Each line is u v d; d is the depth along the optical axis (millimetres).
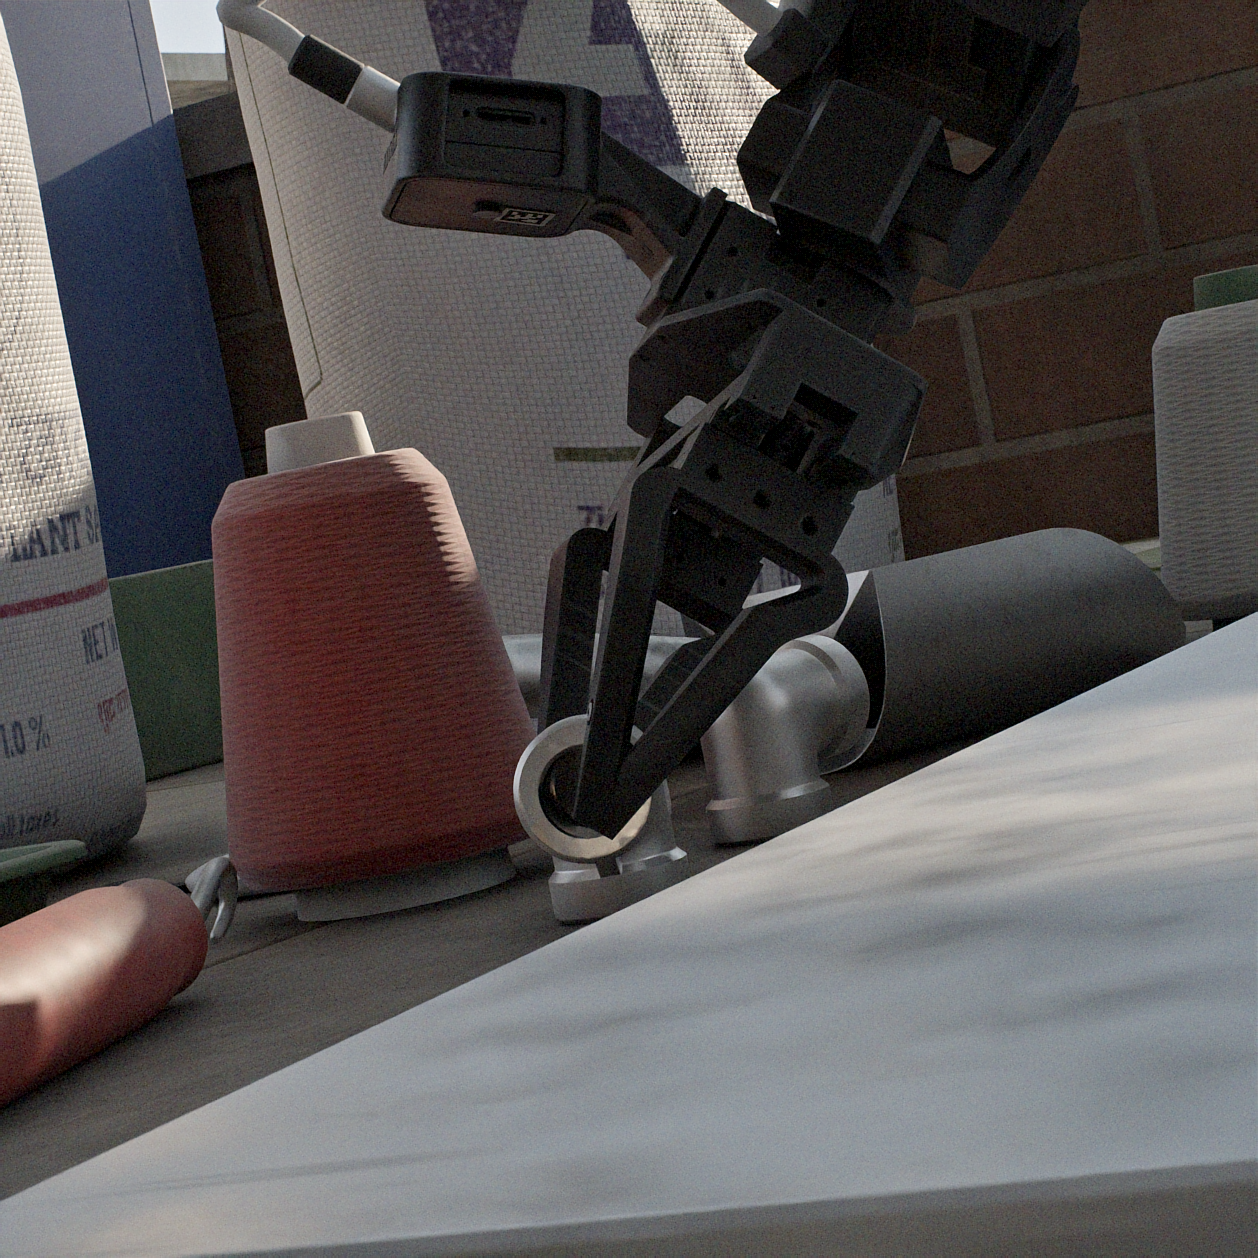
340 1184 325
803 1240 278
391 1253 295
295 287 1167
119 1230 324
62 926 710
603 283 1126
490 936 791
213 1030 724
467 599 891
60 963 692
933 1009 357
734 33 1214
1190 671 698
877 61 812
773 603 742
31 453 1141
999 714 1038
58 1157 601
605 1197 295
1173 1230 265
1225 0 1803
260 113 1159
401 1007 703
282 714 875
